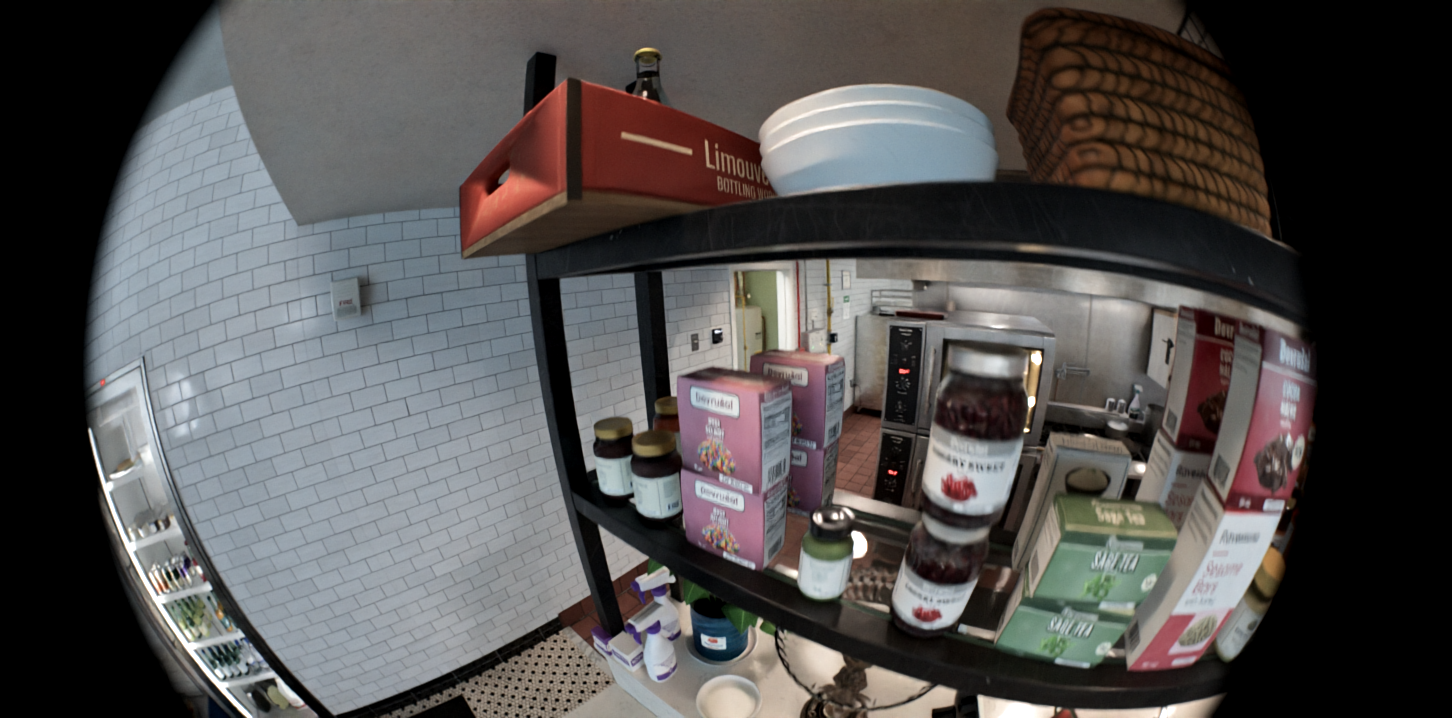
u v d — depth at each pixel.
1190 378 0.145
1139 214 0.098
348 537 1.013
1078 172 0.137
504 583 1.603
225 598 0.413
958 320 1.857
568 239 0.419
